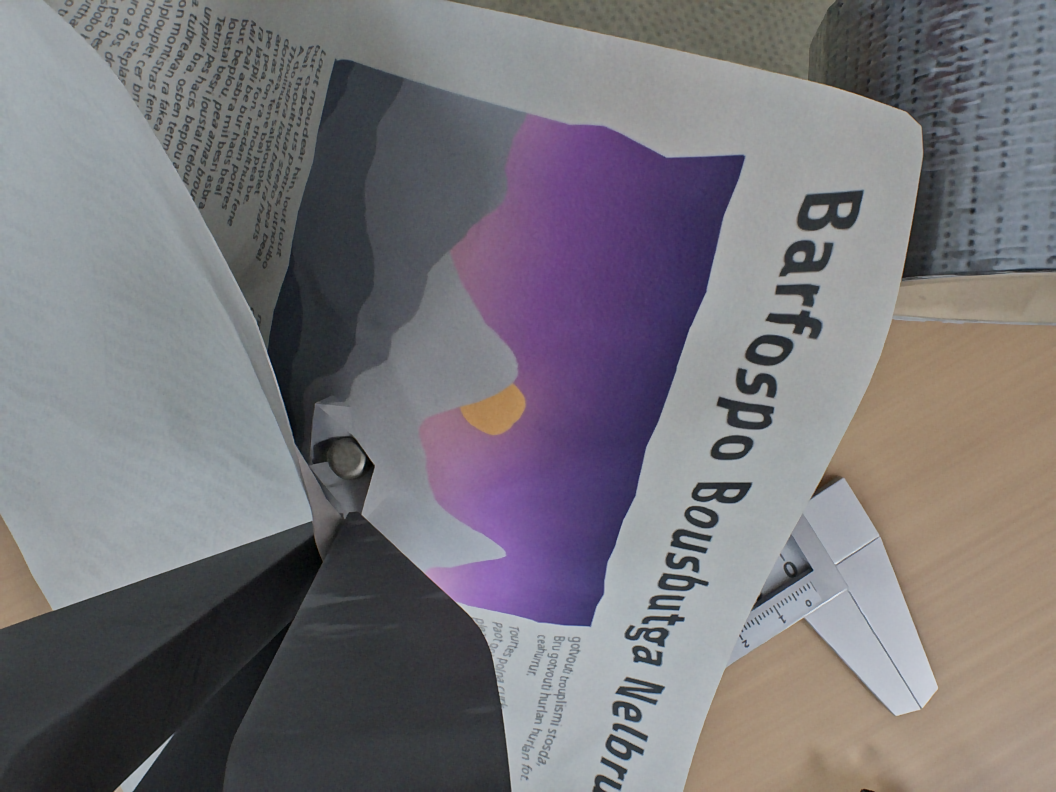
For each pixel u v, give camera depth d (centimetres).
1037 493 18.0
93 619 7.7
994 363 18.0
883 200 10.2
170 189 8.2
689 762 15.9
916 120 10.9
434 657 6.6
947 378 18.0
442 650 6.7
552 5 17.6
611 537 13.2
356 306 12.2
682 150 9.7
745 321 10.7
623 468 12.2
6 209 11.5
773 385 11.1
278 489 13.3
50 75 9.3
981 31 10.1
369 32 11.7
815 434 11.6
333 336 12.6
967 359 18.0
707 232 10.1
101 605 8.1
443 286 11.3
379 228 11.7
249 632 9.0
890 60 11.3
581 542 13.4
